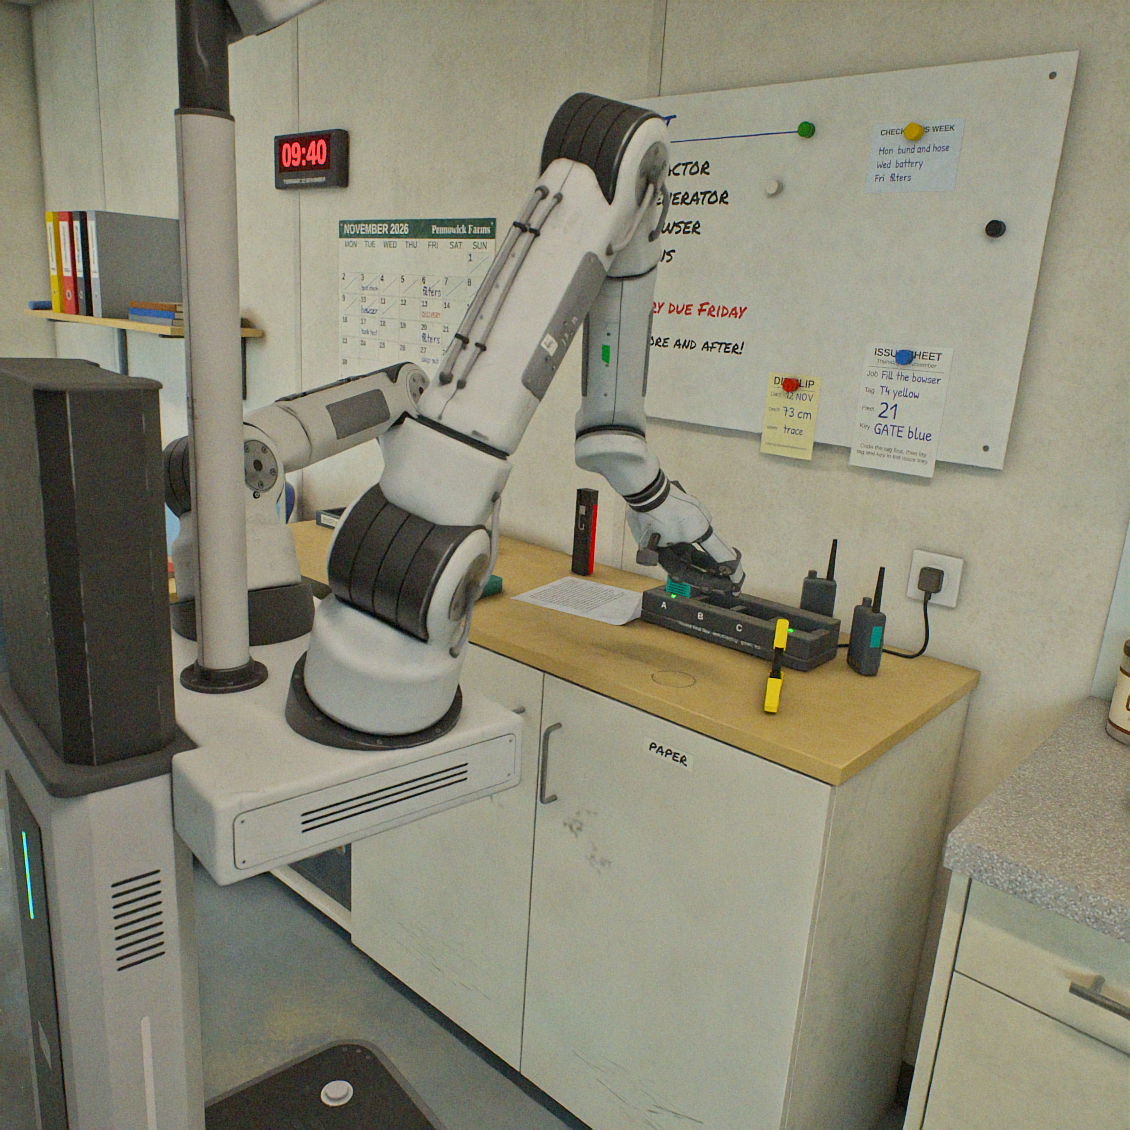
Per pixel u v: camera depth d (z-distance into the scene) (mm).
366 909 2030
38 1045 1032
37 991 990
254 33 862
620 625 1715
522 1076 1849
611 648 1596
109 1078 898
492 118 2134
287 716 927
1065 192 1411
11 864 1031
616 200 830
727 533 1895
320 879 2236
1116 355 1400
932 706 1444
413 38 2259
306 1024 1945
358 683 859
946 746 1579
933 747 1527
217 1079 1797
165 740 874
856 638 1556
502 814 1683
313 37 2502
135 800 848
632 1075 1568
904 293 1564
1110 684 1470
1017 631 1555
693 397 1867
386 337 2495
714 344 1817
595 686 1484
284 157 2610
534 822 1632
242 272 2901
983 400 1509
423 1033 1941
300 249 2687
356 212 2499
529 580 1958
